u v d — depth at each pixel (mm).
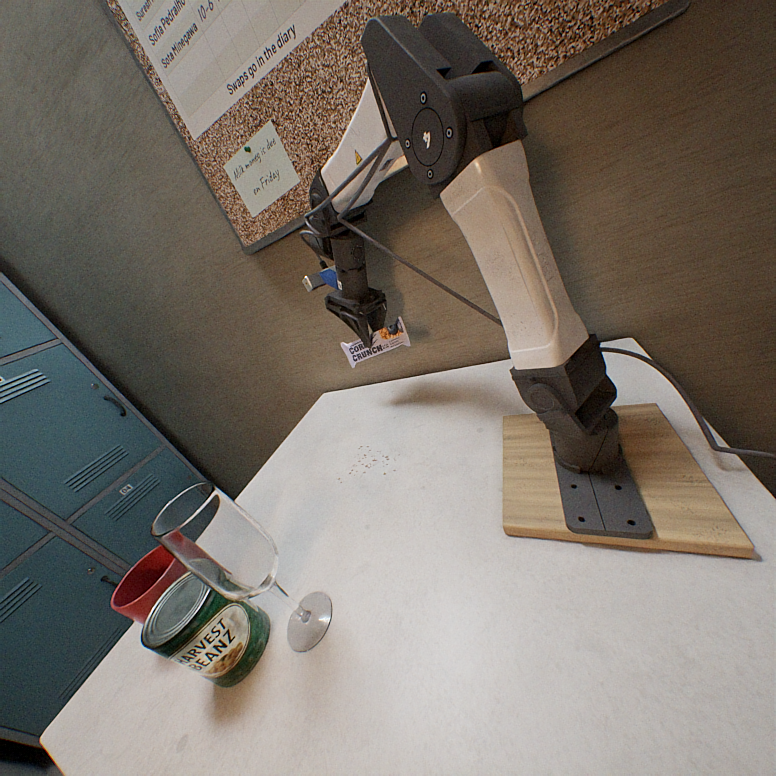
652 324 527
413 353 718
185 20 464
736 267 449
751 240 427
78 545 1075
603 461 309
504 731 210
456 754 210
